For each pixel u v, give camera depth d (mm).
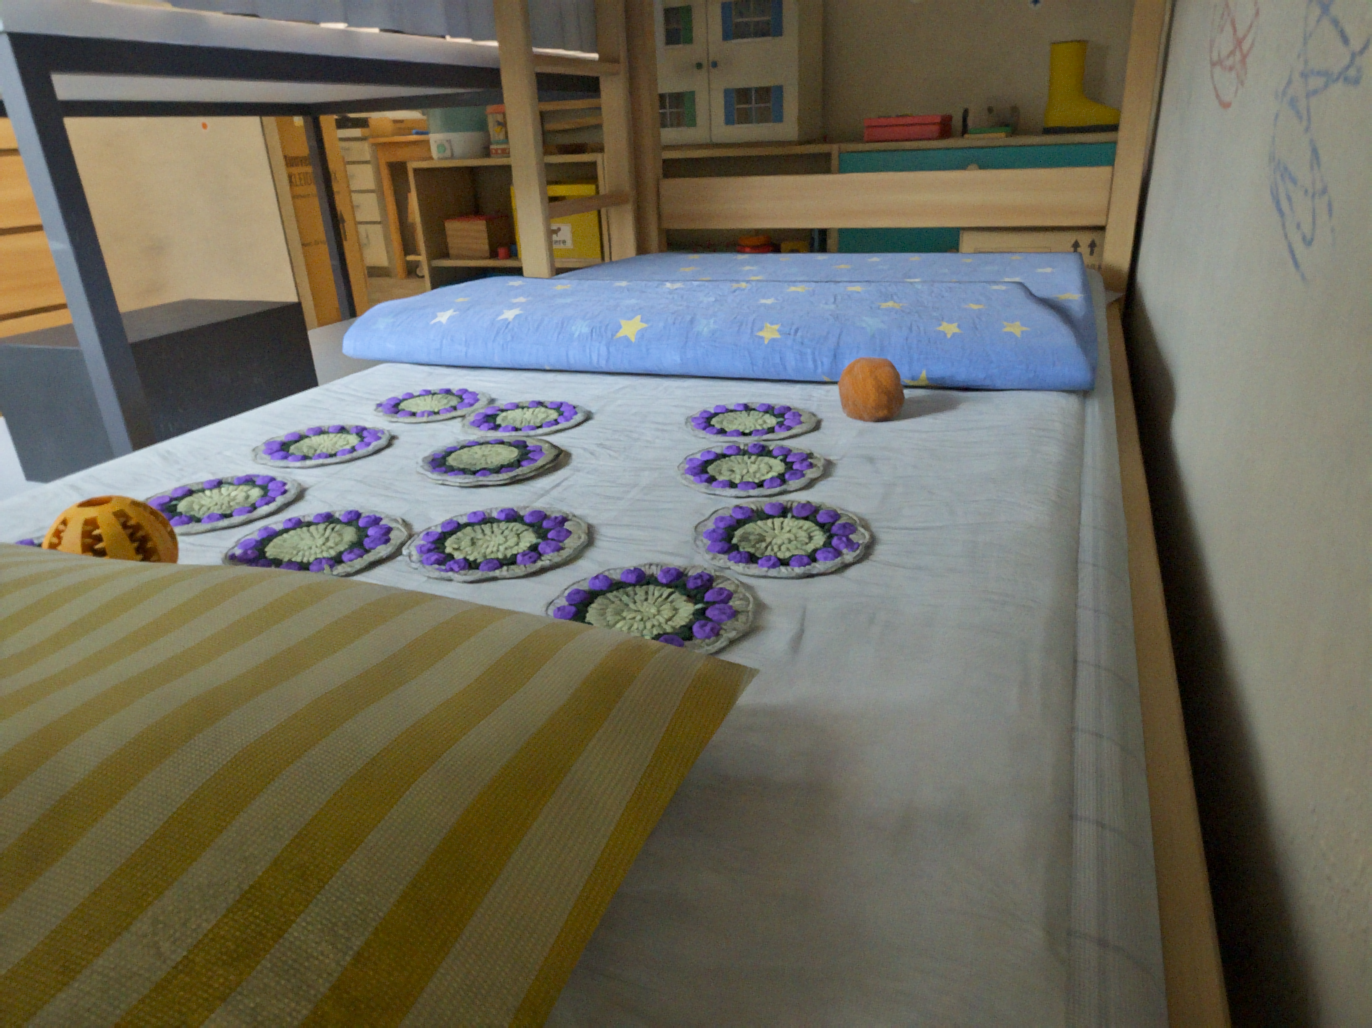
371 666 316
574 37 1785
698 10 2414
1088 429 799
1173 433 903
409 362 1109
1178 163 1145
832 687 444
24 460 1471
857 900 317
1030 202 1666
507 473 731
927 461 732
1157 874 415
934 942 296
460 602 382
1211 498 658
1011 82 2469
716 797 376
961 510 630
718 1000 287
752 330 982
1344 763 333
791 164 2742
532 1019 243
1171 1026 346
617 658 361
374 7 1284
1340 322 399
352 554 599
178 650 312
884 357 910
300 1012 206
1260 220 596
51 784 245
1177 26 1385
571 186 2700
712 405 911
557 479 734
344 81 1295
